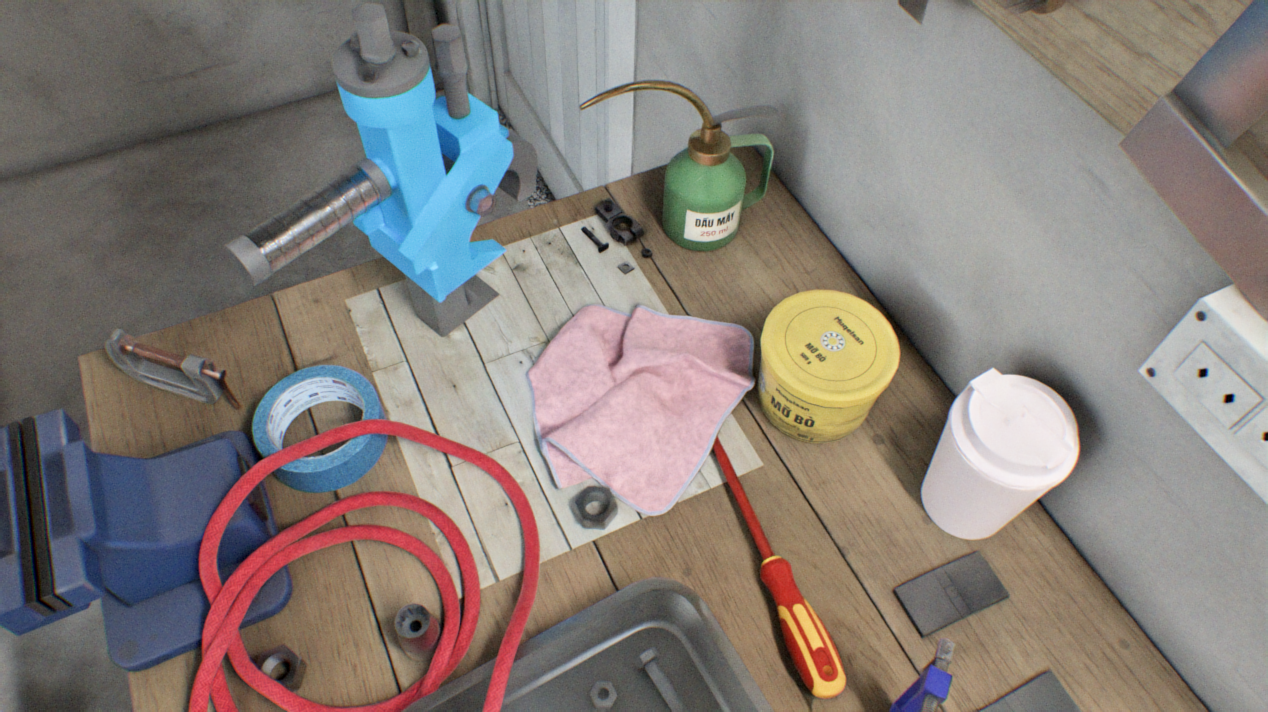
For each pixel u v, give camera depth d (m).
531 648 0.626
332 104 2.292
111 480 0.629
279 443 0.754
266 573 0.665
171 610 0.663
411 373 0.803
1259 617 0.582
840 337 0.734
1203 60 0.431
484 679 0.614
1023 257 0.663
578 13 1.556
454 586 0.684
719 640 0.632
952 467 0.661
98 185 2.112
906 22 0.691
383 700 0.643
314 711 0.622
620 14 1.194
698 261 0.886
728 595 0.692
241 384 0.794
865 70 0.759
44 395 1.779
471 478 0.745
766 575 0.679
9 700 1.450
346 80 0.593
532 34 1.850
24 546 0.573
